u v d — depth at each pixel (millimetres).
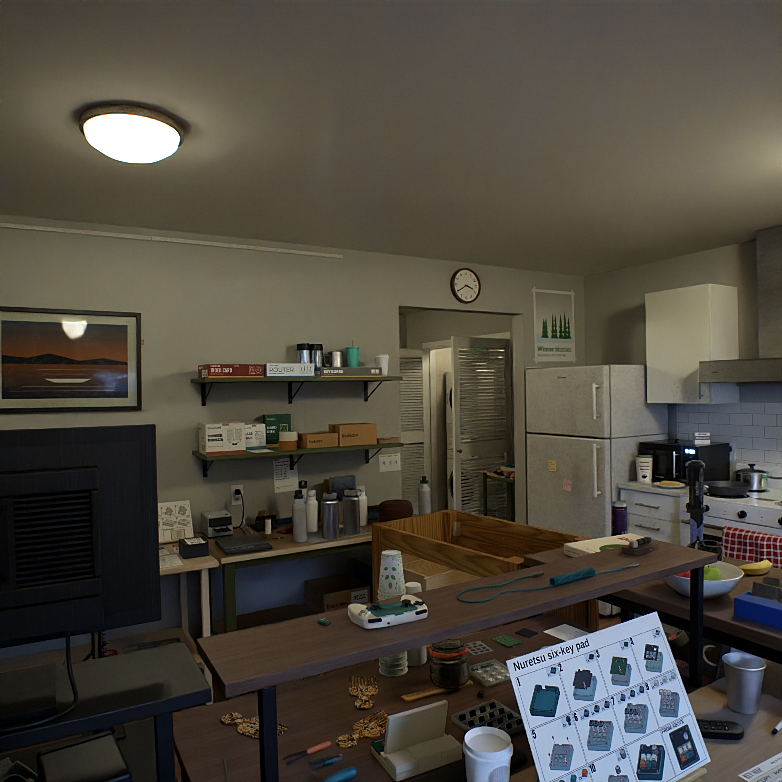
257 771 1212
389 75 1690
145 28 1428
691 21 1428
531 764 1220
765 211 3058
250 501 3506
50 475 863
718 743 1231
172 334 3289
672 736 1136
